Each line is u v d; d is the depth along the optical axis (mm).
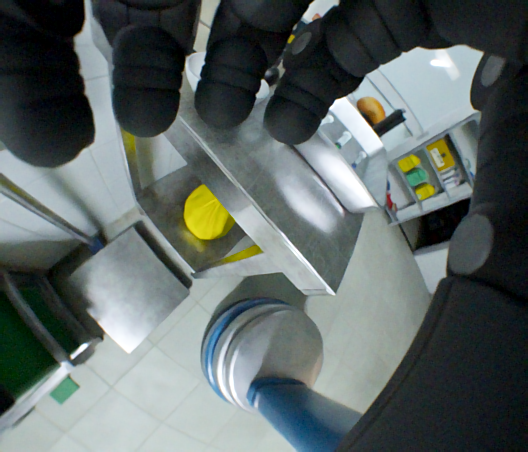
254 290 955
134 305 570
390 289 1774
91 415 323
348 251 187
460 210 3378
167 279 683
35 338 232
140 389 476
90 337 420
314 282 161
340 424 259
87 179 386
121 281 576
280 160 179
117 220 704
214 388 544
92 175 394
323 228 176
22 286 326
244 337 576
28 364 171
